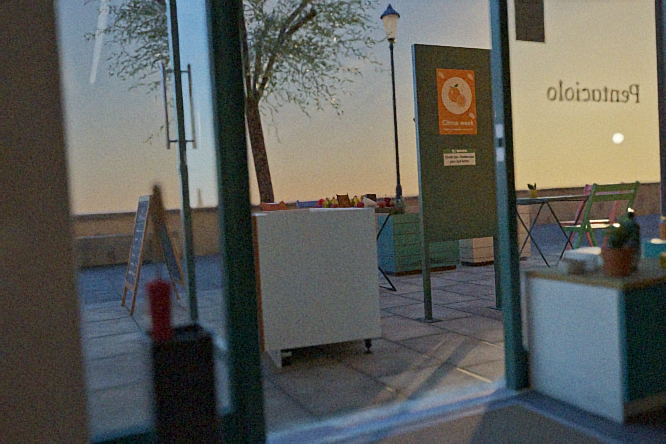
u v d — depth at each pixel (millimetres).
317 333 2840
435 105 3647
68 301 1259
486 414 2062
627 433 1847
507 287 2298
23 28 1216
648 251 2478
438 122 3659
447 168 3693
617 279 1967
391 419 2064
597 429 1890
